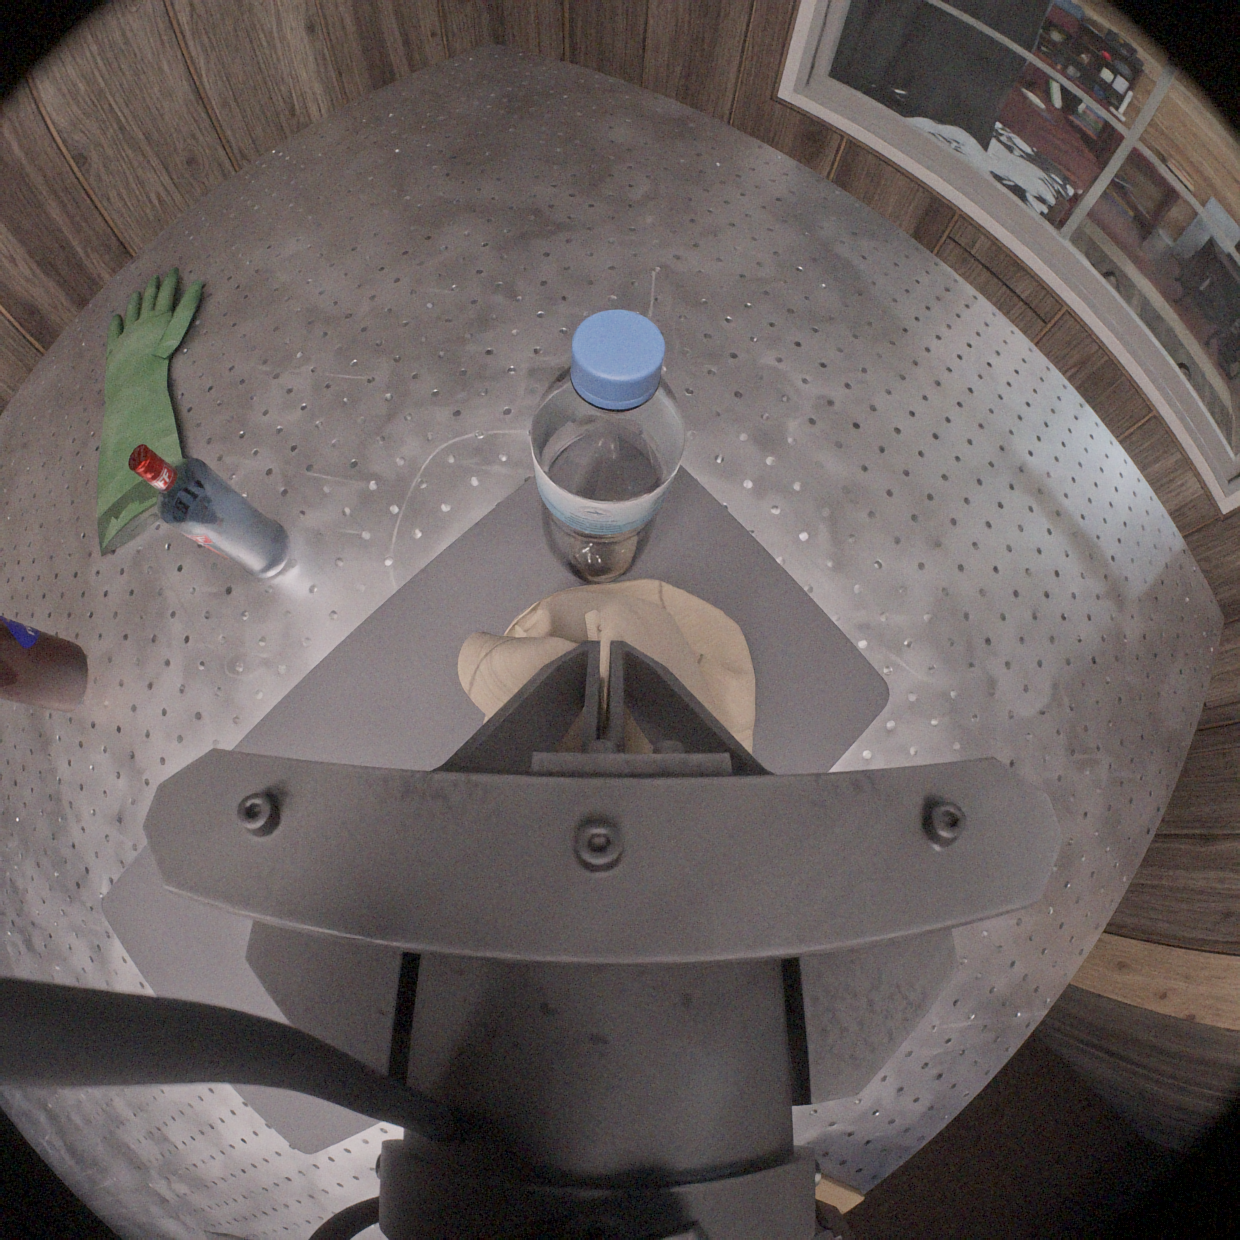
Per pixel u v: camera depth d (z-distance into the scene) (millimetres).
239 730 345
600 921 51
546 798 61
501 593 366
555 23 638
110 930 301
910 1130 283
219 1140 259
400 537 376
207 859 52
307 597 366
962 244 590
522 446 391
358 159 474
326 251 437
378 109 504
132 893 309
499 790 62
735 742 105
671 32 571
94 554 369
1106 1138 848
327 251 437
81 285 453
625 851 57
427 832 58
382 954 75
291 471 385
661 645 186
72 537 372
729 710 335
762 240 445
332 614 368
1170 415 485
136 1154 226
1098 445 416
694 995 60
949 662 366
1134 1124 753
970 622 373
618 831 56
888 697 357
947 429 407
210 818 56
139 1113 250
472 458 389
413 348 409
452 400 399
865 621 371
